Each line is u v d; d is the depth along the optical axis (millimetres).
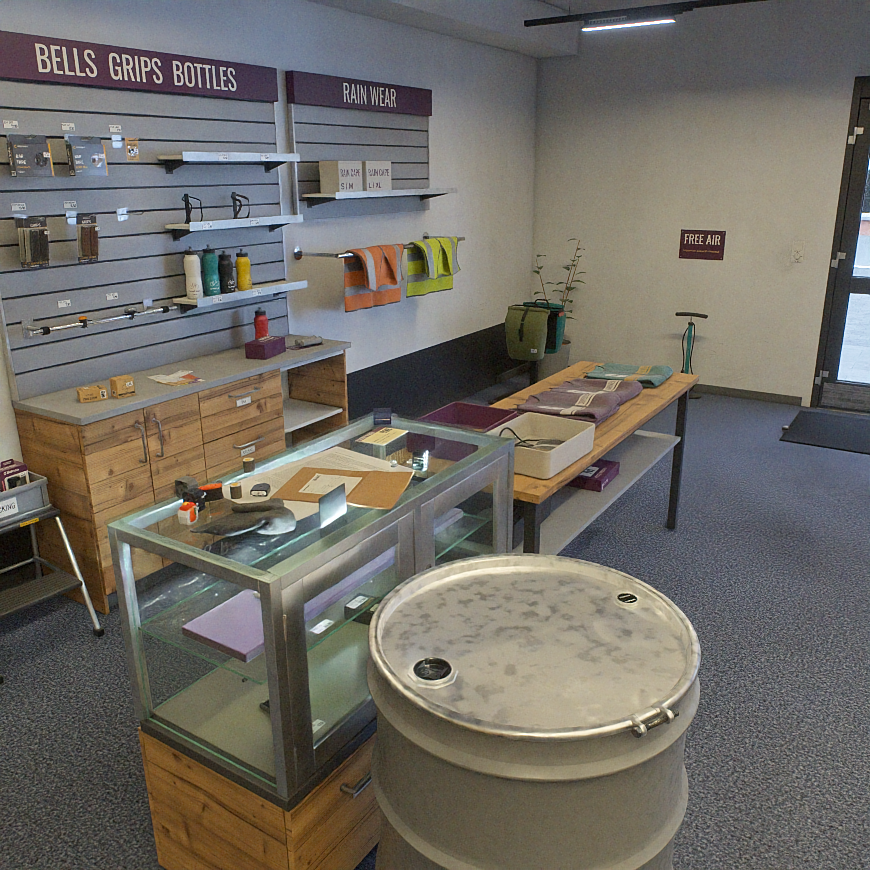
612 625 1590
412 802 1426
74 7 3152
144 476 3264
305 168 4346
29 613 3256
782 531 3931
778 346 5992
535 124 6559
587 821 1319
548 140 6543
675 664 1462
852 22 5202
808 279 5758
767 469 4746
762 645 2990
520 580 1769
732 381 6247
